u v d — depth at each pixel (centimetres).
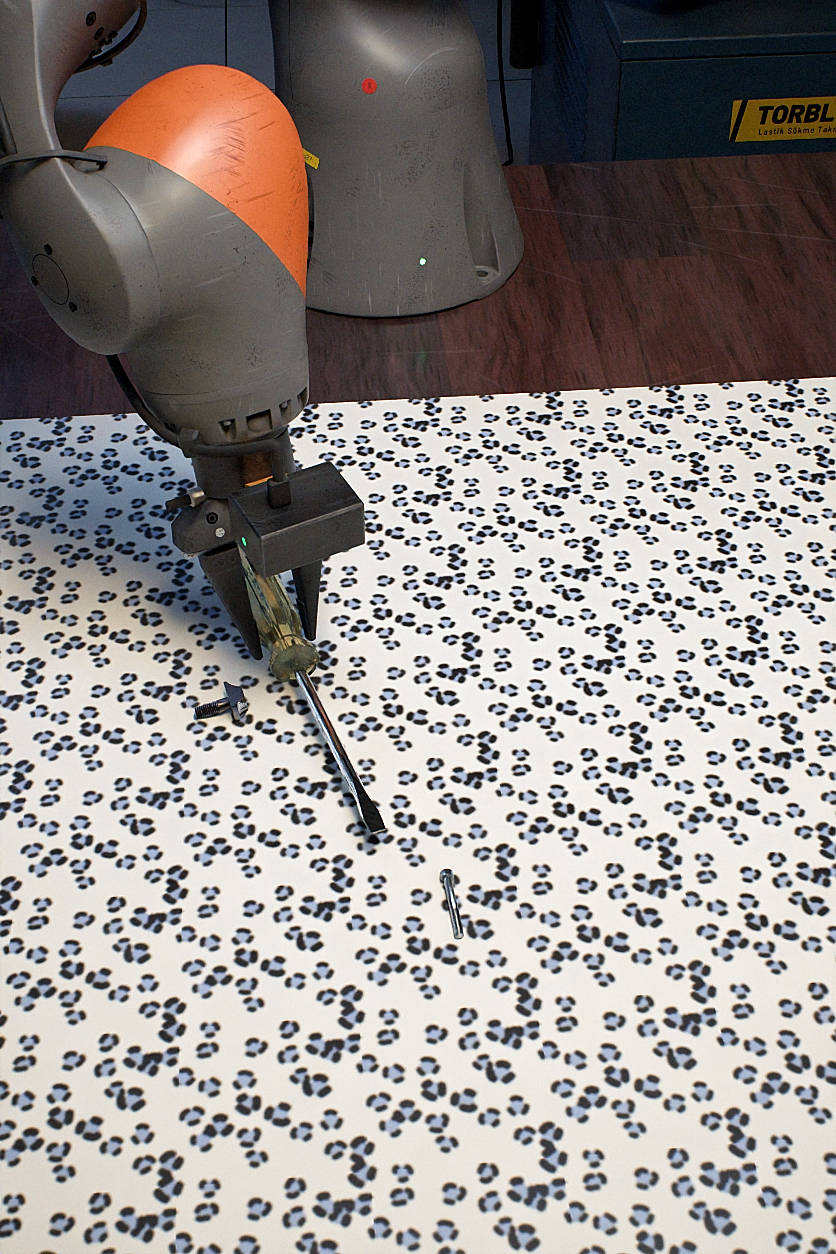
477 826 104.7
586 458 132.5
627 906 100.1
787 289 150.8
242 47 391.9
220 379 102.3
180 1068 92.1
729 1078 91.5
